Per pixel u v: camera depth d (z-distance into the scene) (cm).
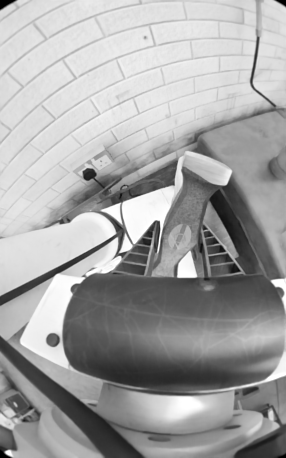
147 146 63.1
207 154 60.5
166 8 9.6
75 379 151.1
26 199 56.4
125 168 71.4
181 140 67.2
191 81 36.9
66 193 67.8
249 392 92.5
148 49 23.1
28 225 73.2
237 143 54.1
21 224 68.9
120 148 58.0
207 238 11.7
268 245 47.1
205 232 12.5
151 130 55.0
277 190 47.5
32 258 13.6
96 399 138.4
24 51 10.7
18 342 185.1
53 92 25.9
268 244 47.0
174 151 73.6
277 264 44.8
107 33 15.6
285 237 44.4
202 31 17.3
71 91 28.3
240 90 42.9
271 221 46.8
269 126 51.3
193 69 32.0
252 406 86.6
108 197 59.4
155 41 20.8
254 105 53.1
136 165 72.7
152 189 77.4
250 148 52.4
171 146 69.0
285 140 48.4
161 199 37.4
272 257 46.4
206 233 12.6
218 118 58.8
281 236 44.9
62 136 40.7
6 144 30.8
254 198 49.6
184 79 35.7
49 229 20.2
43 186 56.0
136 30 16.5
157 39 20.2
